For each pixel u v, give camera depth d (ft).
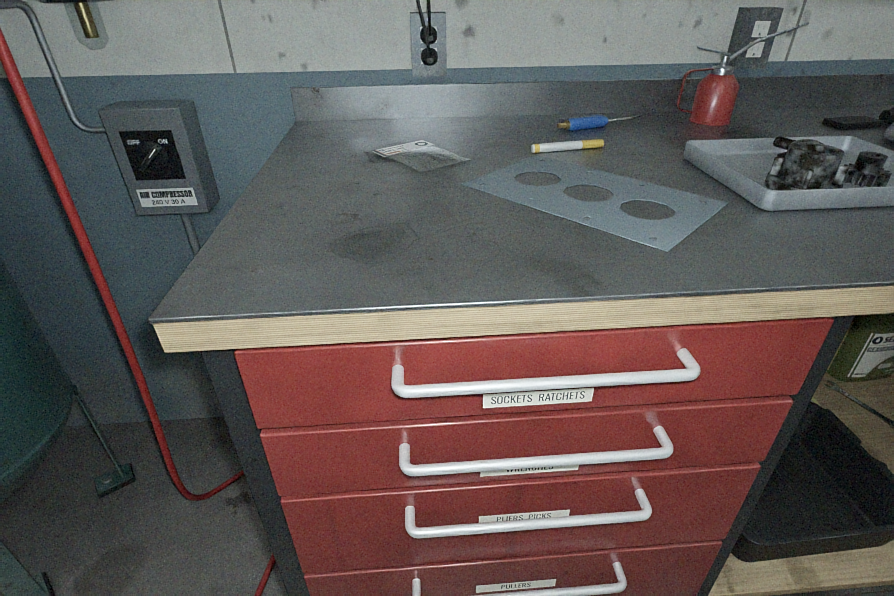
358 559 2.405
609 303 1.662
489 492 2.203
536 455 2.092
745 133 3.254
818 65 3.728
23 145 3.598
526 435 2.021
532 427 1.998
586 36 3.511
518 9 3.388
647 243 1.931
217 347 1.635
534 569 2.579
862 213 2.166
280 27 3.336
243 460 2.056
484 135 3.267
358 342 1.725
